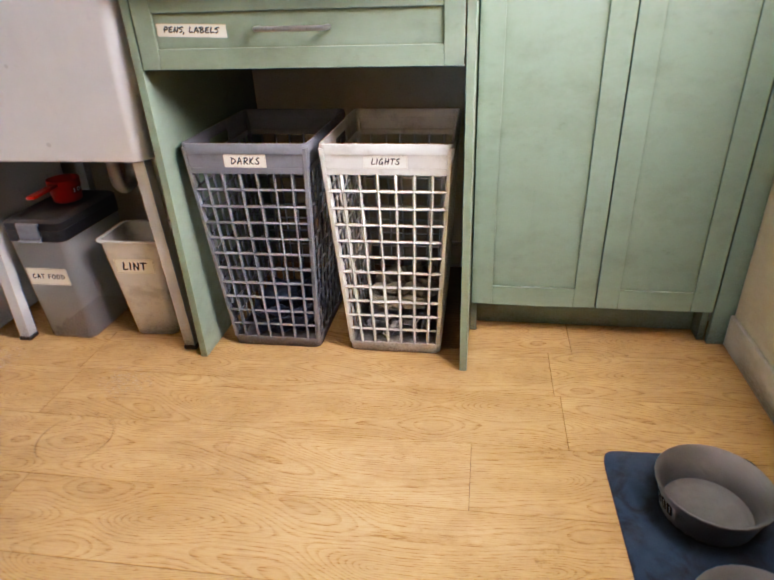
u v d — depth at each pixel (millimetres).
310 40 1149
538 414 1316
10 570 1003
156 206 1403
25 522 1093
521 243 1483
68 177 1637
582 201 1410
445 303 1619
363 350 1566
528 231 1466
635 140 1321
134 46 1195
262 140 1700
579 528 1043
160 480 1176
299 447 1247
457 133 1425
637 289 1500
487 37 1261
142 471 1199
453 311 1733
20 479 1190
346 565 991
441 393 1393
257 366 1516
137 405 1389
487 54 1277
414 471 1176
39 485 1174
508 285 1545
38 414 1371
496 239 1488
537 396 1372
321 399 1388
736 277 1445
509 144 1369
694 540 1007
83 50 1217
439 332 1504
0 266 1554
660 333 1593
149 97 1246
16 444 1283
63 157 1357
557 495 1110
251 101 1789
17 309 1617
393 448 1235
